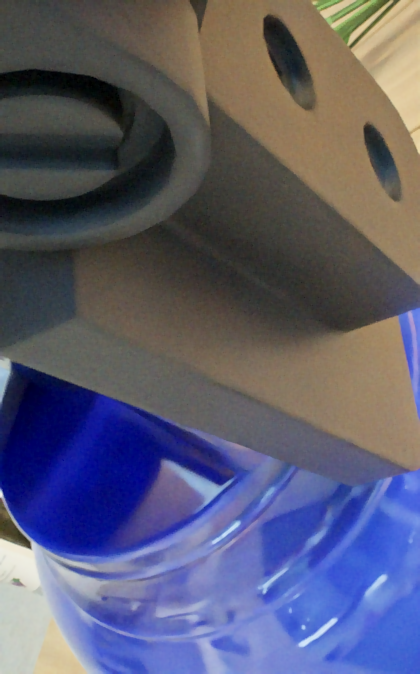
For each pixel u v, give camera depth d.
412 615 0.079
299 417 0.051
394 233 0.052
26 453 0.096
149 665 0.089
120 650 0.092
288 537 0.079
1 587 2.196
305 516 0.079
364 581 0.079
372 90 0.058
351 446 0.056
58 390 0.097
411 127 0.621
